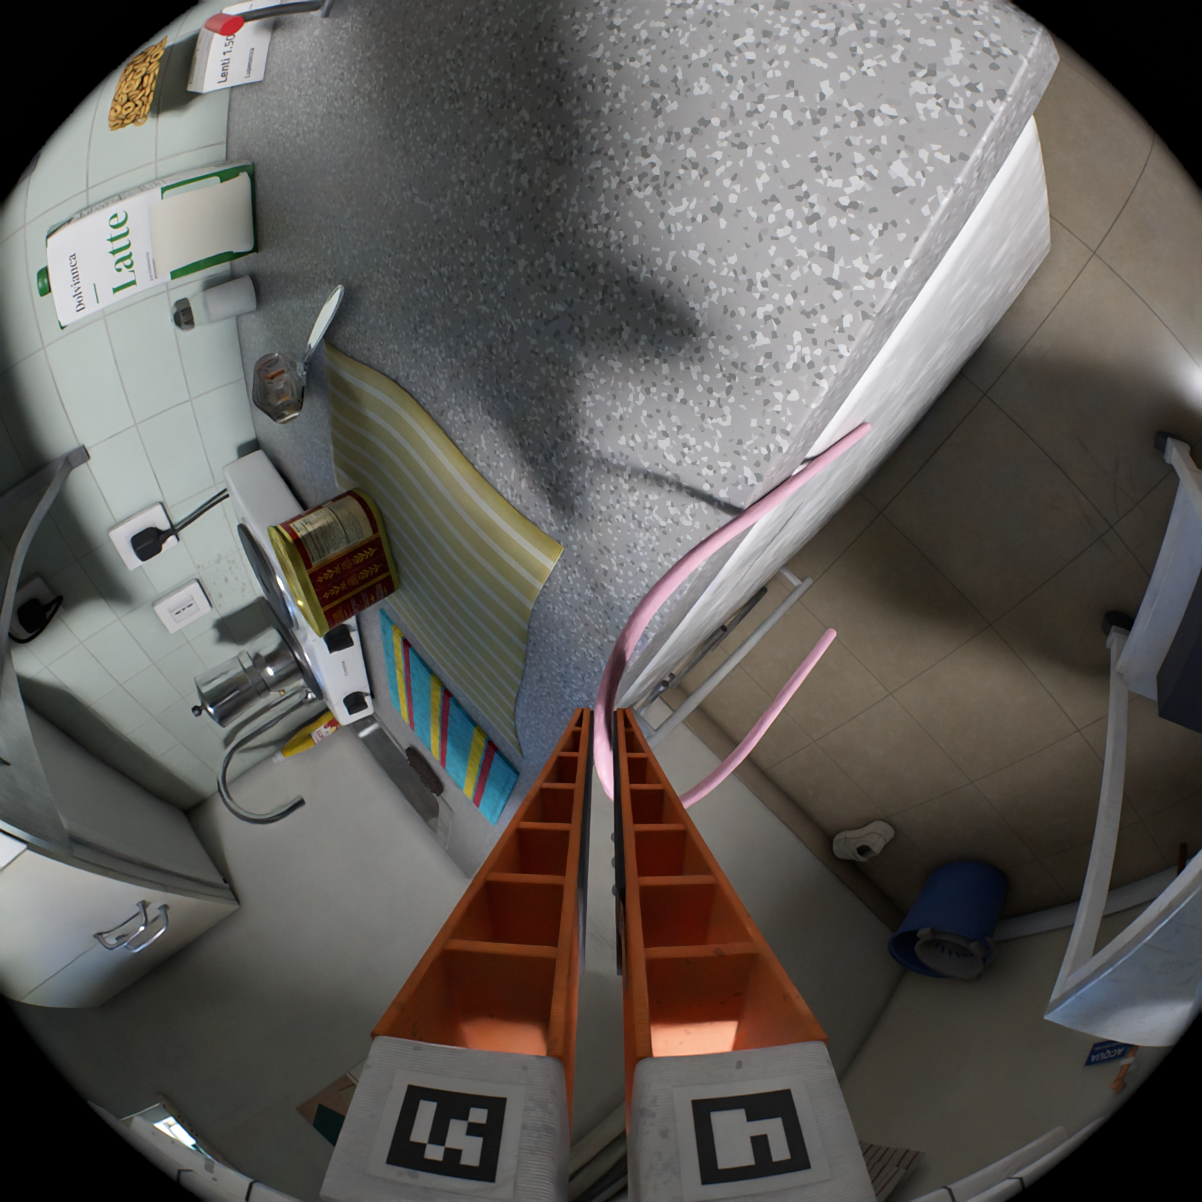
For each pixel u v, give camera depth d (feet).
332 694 2.380
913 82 0.252
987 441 2.658
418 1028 0.172
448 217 0.666
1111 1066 1.500
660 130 0.415
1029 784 3.367
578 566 0.872
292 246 1.044
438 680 1.709
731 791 5.431
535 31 0.409
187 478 1.937
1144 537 2.153
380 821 4.304
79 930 1.685
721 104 0.363
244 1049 2.827
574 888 0.248
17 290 0.792
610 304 0.574
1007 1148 1.634
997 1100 2.219
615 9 0.346
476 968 0.203
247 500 1.811
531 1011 0.210
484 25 0.434
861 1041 4.161
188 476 1.934
